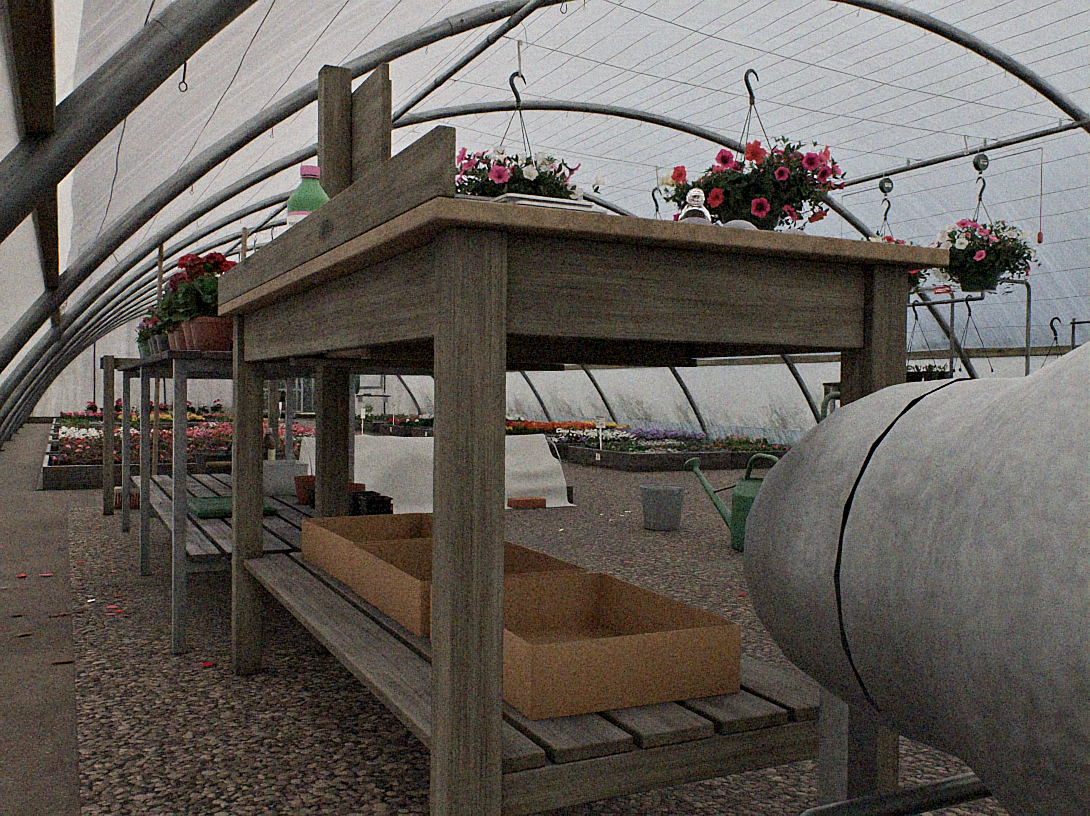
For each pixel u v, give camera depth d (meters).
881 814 0.843
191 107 2.109
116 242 3.008
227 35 1.706
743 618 2.896
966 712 0.613
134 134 1.808
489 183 3.604
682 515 5.315
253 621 2.270
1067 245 6.025
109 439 5.041
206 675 2.261
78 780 1.654
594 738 1.114
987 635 0.578
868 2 4.316
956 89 5.156
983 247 5.325
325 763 1.738
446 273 1.022
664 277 1.131
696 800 1.598
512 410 16.073
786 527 0.820
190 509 3.215
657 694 1.240
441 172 0.961
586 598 1.640
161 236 4.924
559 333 1.073
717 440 9.803
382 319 1.276
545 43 4.579
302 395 21.320
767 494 0.892
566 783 1.086
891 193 6.482
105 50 1.176
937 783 0.884
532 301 1.058
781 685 1.324
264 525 2.954
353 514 2.900
